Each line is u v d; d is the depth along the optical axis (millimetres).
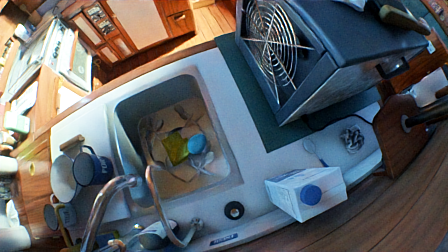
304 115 391
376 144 419
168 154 591
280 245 238
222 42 512
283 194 269
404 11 143
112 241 313
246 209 403
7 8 396
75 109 491
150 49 1670
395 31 165
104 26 1073
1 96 498
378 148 415
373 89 458
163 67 504
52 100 649
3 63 477
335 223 218
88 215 390
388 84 1483
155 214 407
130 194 420
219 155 604
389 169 221
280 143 433
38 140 475
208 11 1776
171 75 494
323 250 169
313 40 183
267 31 305
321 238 201
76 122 460
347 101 451
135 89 490
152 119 635
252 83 474
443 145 150
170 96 590
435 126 225
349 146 408
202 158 588
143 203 445
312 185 210
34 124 495
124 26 1185
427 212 87
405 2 1191
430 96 769
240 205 397
